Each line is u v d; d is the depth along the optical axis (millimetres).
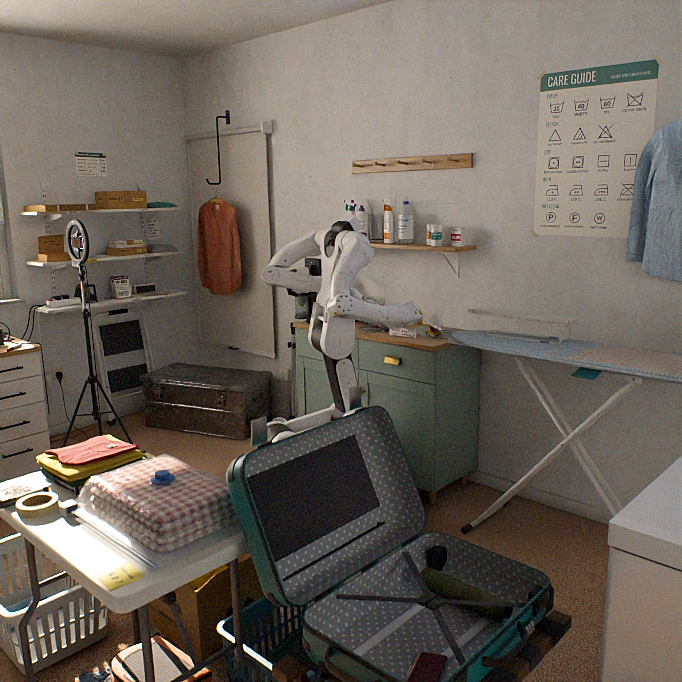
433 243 3244
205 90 4508
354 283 3855
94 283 4392
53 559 1508
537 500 3240
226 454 3934
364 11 3478
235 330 4671
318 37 3728
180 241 4834
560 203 2918
